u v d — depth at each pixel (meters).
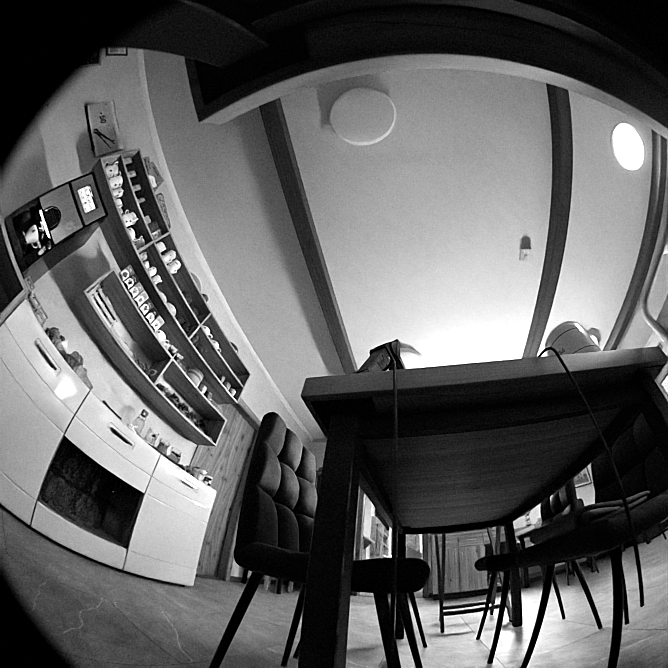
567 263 1.902
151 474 1.021
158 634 0.278
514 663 0.357
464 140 1.299
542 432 0.486
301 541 0.667
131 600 0.381
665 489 0.323
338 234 1.954
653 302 1.925
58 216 0.338
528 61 0.071
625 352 0.342
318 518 0.308
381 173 1.564
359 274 2.230
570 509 0.747
